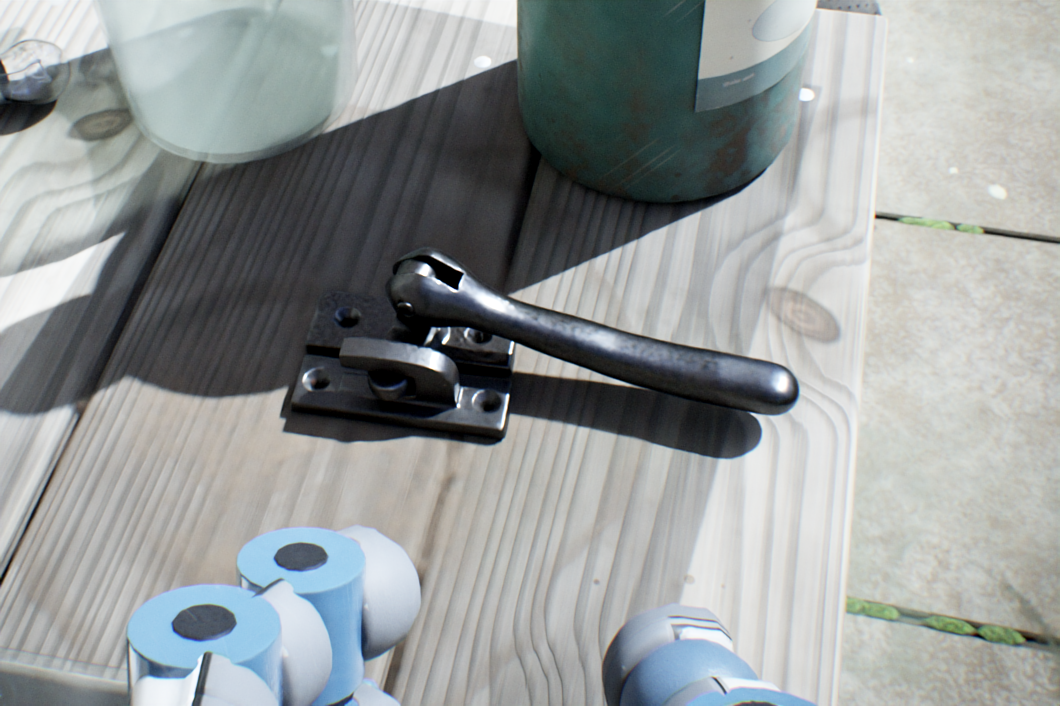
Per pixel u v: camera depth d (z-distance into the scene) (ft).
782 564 1.262
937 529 4.348
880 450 4.539
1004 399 4.632
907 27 5.808
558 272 1.493
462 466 1.348
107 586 1.289
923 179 5.273
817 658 1.204
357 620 0.807
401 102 1.674
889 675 4.064
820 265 1.477
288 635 0.760
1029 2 5.859
